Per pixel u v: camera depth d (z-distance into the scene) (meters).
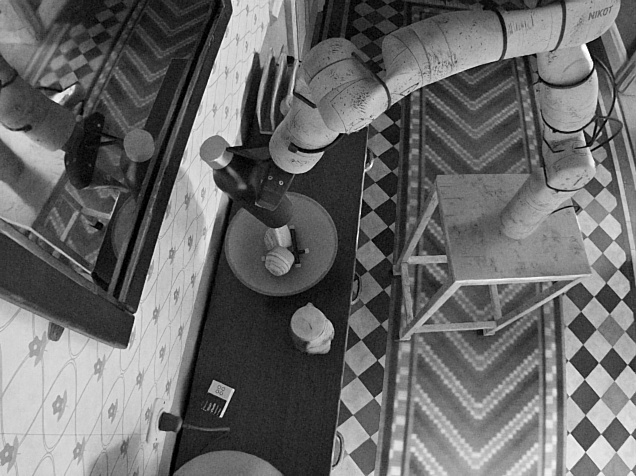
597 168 2.051
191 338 0.918
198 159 0.833
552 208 0.888
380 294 1.820
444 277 1.836
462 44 0.437
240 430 0.865
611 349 1.677
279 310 0.969
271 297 0.982
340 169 1.116
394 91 0.449
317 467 0.831
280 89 1.170
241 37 1.005
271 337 0.944
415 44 0.436
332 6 2.583
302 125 0.523
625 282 1.797
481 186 1.106
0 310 0.350
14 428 0.372
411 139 2.135
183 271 0.824
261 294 0.985
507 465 1.513
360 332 1.756
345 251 1.023
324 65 0.446
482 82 2.288
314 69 0.453
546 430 1.557
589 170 0.749
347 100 0.439
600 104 2.229
